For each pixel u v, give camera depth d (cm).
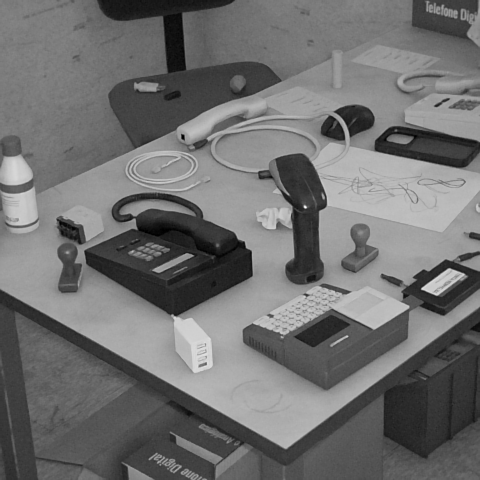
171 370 163.0
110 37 337.7
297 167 175.5
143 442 231.5
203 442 227.3
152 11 322.8
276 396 157.4
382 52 256.0
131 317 174.3
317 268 178.9
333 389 158.2
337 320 162.4
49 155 335.0
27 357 297.5
